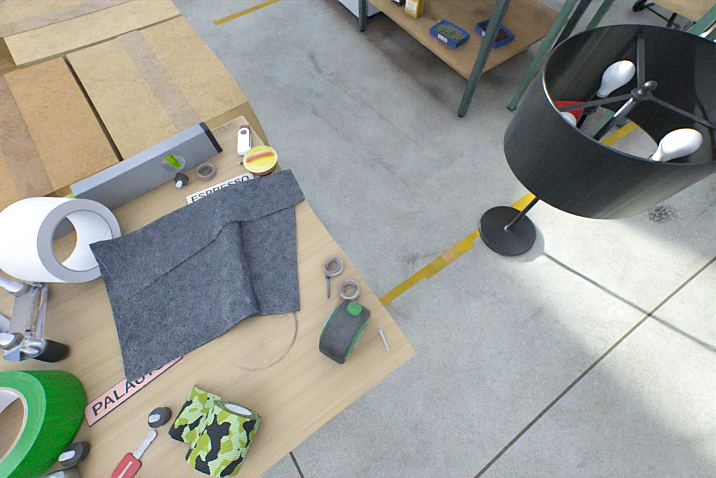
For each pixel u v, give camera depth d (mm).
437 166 1485
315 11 2040
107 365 380
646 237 1308
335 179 1462
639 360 1107
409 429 1025
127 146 642
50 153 635
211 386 367
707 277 1232
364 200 1410
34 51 767
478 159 1499
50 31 801
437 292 1222
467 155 1511
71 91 712
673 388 1070
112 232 432
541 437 1011
